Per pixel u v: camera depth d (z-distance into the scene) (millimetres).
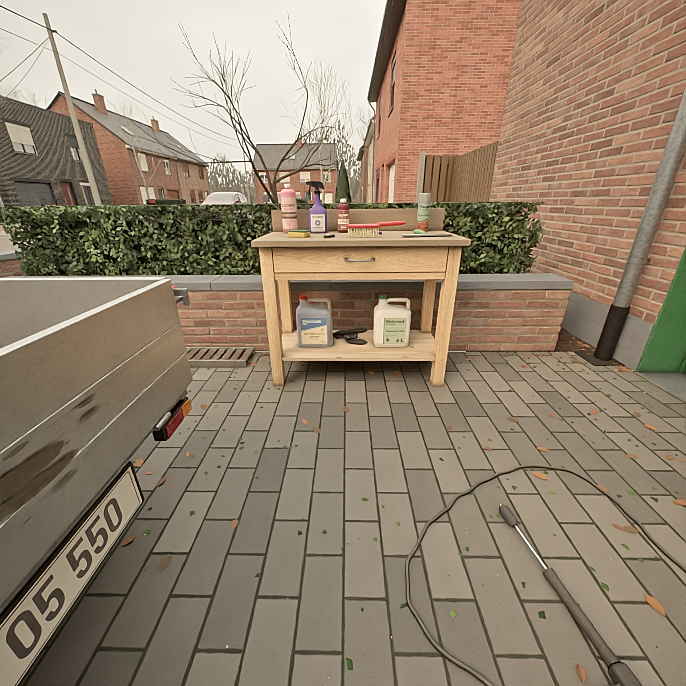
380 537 1011
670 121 1756
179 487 1195
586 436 1432
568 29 2562
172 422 887
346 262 1559
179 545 993
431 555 958
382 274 1585
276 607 839
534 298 2090
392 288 2074
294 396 1745
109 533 670
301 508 1109
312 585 886
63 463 523
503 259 2313
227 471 1264
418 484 1198
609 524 1044
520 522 1054
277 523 1058
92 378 588
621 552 962
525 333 2189
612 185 2137
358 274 1587
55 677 719
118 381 655
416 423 1525
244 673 722
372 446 1385
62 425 526
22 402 461
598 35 2257
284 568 928
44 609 526
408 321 1827
